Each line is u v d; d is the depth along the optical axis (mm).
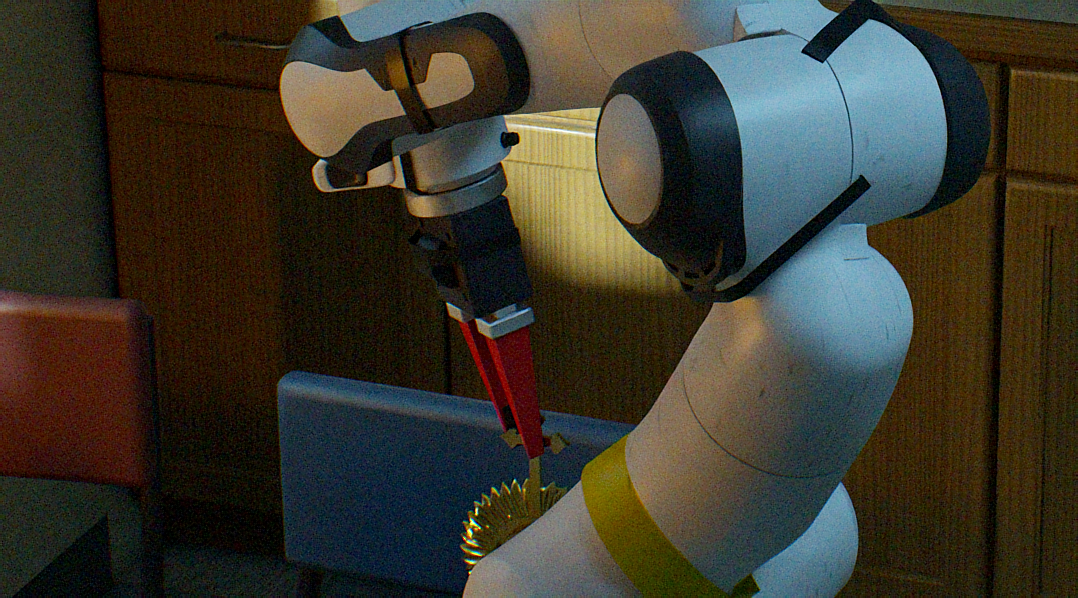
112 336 2597
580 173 3396
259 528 3794
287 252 3551
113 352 2602
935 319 3319
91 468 2645
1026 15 3177
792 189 1420
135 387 2612
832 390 1438
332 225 3520
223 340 3620
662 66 1420
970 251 3270
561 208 3419
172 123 3541
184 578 3743
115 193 3589
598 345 3463
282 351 3599
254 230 3555
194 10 3472
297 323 3579
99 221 3602
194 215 3574
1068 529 3353
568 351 3478
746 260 1429
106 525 3697
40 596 3560
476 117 1622
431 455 2419
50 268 3502
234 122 3505
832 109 1430
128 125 3551
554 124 3386
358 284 3536
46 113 3456
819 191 1429
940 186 1482
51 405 2630
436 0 1761
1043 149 3206
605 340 3458
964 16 3173
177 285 3614
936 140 1467
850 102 1437
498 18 1594
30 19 3401
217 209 3561
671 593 1539
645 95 1407
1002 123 3232
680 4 1486
